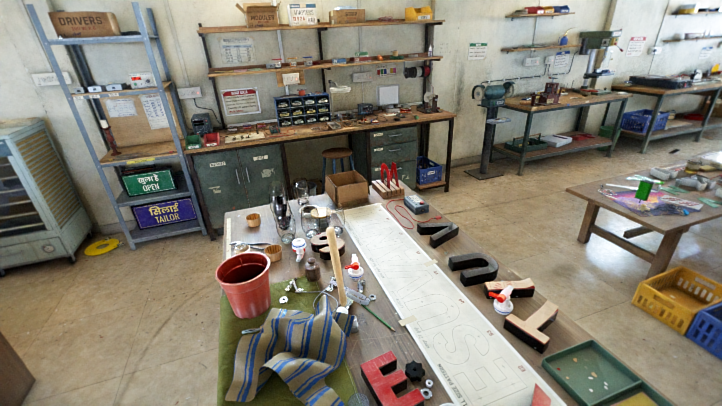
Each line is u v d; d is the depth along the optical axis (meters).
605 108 4.813
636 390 0.791
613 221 2.970
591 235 2.791
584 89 4.094
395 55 3.330
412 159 3.374
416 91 3.734
